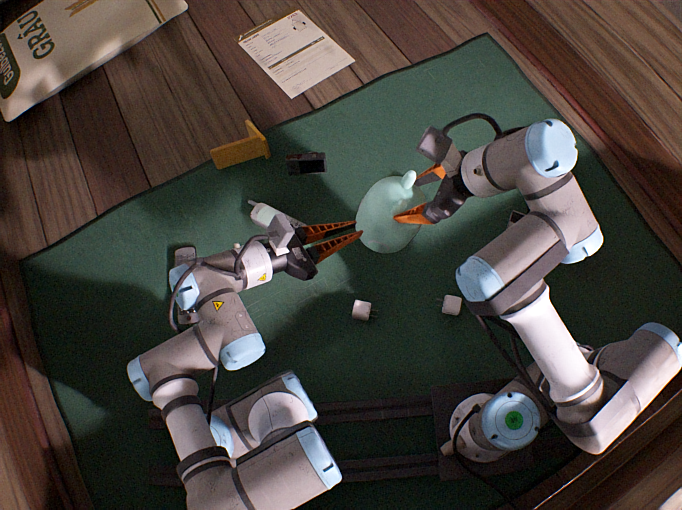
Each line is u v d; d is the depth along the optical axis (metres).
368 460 0.905
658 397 0.964
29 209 1.187
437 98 1.279
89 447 0.954
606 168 1.186
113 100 1.315
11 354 1.007
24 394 0.977
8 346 1.011
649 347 0.546
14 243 1.150
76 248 1.137
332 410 0.951
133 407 0.990
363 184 1.183
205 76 1.334
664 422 0.832
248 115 1.276
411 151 1.216
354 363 1.020
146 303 1.080
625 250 1.099
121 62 1.373
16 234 1.159
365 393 0.995
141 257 1.124
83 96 1.328
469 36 1.369
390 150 1.218
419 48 1.352
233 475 0.535
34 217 1.177
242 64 1.346
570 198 0.539
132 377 0.631
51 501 0.848
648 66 0.975
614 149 1.205
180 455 0.572
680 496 0.532
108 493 0.917
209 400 0.706
